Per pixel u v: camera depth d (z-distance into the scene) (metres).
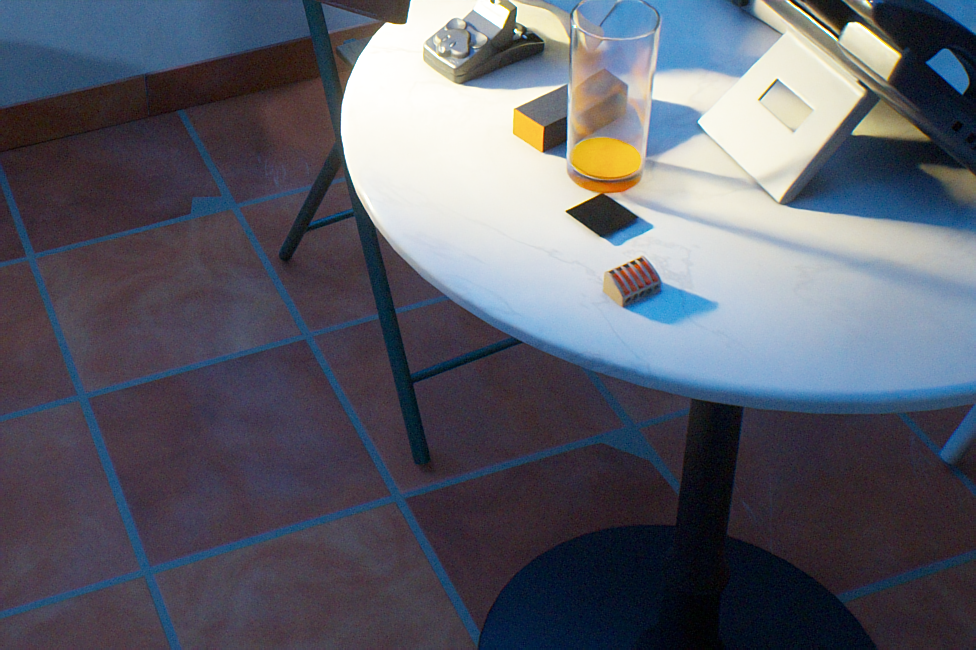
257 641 1.817
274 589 1.874
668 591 1.644
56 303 2.317
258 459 2.043
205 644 1.818
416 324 2.228
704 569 1.598
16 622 1.861
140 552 1.934
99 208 2.496
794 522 1.901
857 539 1.875
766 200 1.233
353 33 2.728
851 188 1.238
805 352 1.096
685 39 1.426
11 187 2.556
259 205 2.473
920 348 1.092
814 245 1.186
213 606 1.860
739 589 1.796
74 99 2.627
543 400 2.093
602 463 1.999
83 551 1.941
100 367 2.201
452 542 1.913
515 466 2.004
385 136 1.337
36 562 1.932
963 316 1.114
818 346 1.100
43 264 2.392
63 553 1.940
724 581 1.611
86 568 1.919
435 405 2.099
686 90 1.361
